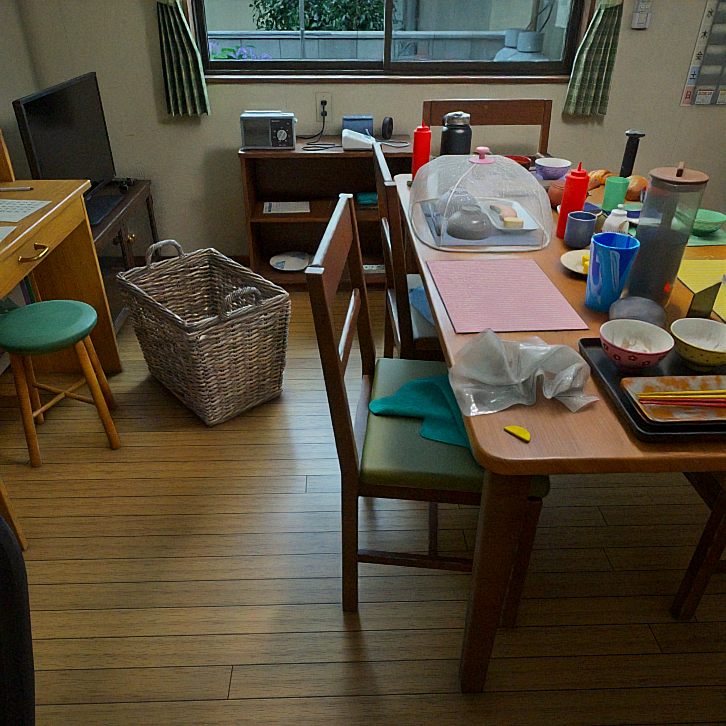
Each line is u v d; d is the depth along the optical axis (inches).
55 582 59.70
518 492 38.38
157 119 110.37
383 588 59.27
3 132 95.48
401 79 107.75
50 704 49.65
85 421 81.48
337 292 115.59
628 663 52.85
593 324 46.97
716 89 110.57
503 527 40.04
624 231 60.10
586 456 33.88
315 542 64.09
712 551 51.44
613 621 56.32
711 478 51.29
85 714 48.98
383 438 51.20
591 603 57.94
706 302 46.65
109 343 88.96
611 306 46.10
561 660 53.06
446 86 109.02
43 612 56.86
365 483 48.62
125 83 107.11
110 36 103.25
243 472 73.17
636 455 33.98
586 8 104.31
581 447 34.54
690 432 34.34
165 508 68.12
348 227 52.45
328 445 77.49
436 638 54.79
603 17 101.31
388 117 107.81
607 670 52.31
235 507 68.30
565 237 60.02
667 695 50.50
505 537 40.57
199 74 105.22
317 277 39.38
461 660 50.49
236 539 64.39
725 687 51.09
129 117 110.05
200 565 61.51
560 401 38.32
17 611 22.65
